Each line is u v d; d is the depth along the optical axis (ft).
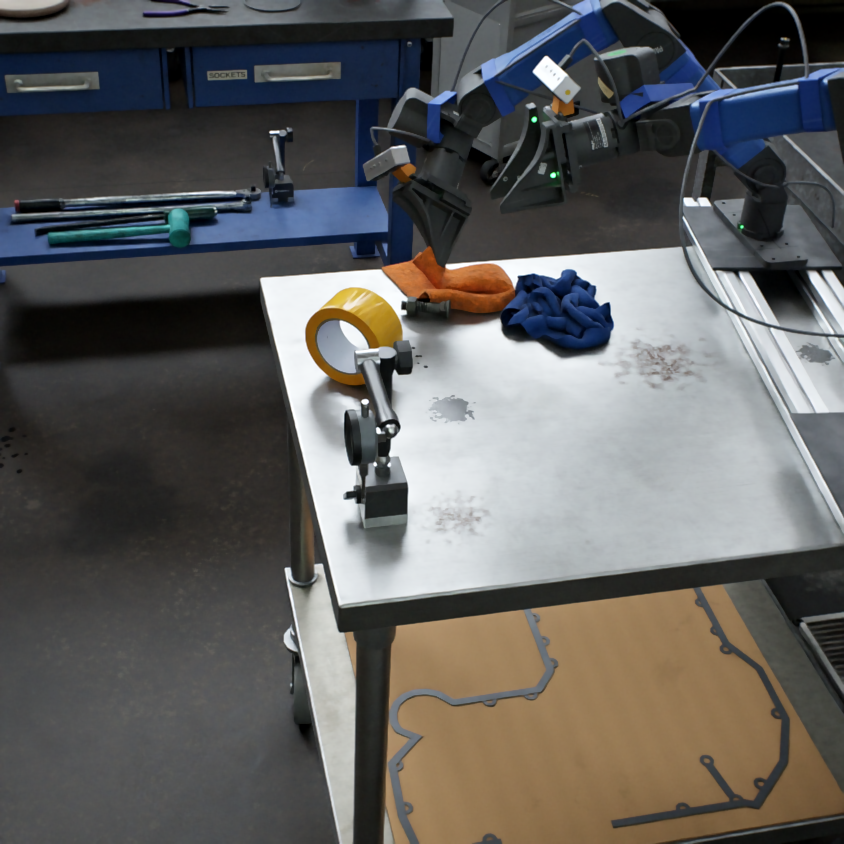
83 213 11.169
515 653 6.970
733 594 7.422
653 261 6.692
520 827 6.089
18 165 13.574
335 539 4.890
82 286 11.707
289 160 13.939
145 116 14.683
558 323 6.084
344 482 5.162
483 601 4.748
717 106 4.898
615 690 6.790
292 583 7.334
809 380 5.634
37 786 7.375
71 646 8.232
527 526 4.995
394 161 5.998
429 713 6.614
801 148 7.641
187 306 11.511
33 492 9.410
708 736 6.571
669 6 18.093
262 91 9.569
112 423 10.104
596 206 13.376
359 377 5.644
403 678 6.795
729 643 7.089
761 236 6.519
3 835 7.110
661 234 12.948
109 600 8.570
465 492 5.143
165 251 10.907
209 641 8.314
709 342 6.096
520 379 5.788
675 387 5.788
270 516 9.305
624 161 14.260
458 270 6.353
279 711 7.879
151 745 7.636
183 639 8.319
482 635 7.066
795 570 5.016
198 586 8.708
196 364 10.795
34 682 7.984
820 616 8.018
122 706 7.861
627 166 14.162
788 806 6.249
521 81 6.062
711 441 5.478
